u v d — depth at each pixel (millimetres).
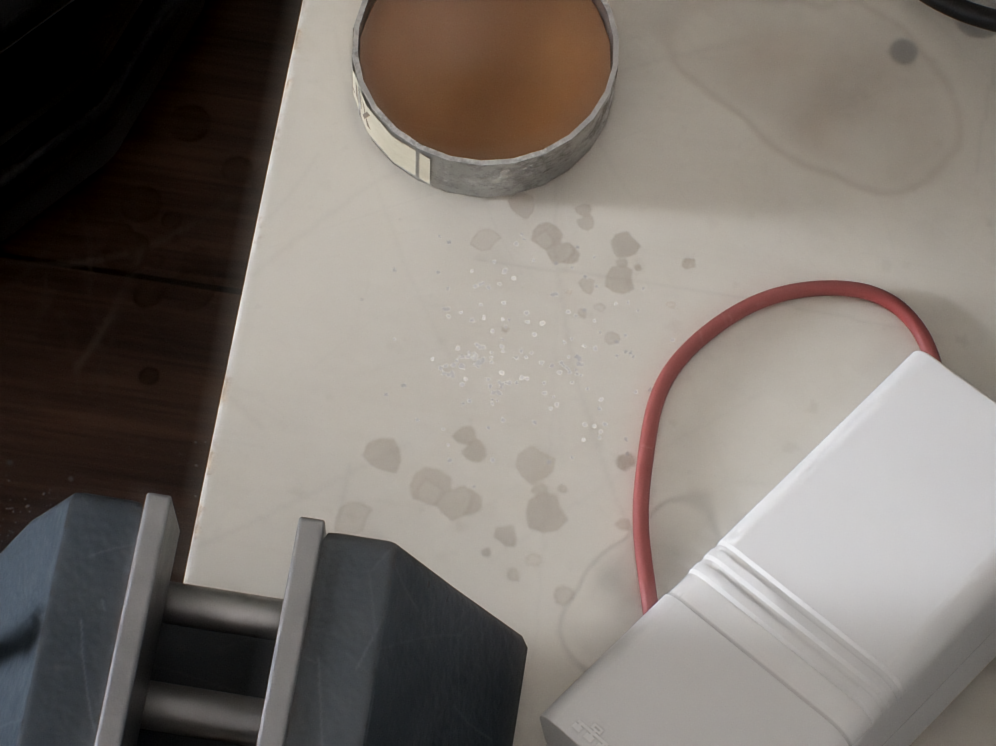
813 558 546
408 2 617
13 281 1412
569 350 601
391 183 614
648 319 604
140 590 500
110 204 1429
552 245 610
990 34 633
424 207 612
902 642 533
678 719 532
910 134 623
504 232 611
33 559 518
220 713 529
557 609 580
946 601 536
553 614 579
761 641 539
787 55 629
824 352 603
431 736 517
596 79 611
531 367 599
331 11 629
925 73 629
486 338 601
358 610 501
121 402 1390
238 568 580
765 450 594
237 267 1419
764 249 611
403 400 595
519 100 612
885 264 611
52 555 507
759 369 601
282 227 609
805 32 631
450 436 593
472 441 593
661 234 612
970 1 636
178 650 551
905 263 611
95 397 1390
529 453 592
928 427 557
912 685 534
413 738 510
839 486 553
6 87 1239
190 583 579
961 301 608
